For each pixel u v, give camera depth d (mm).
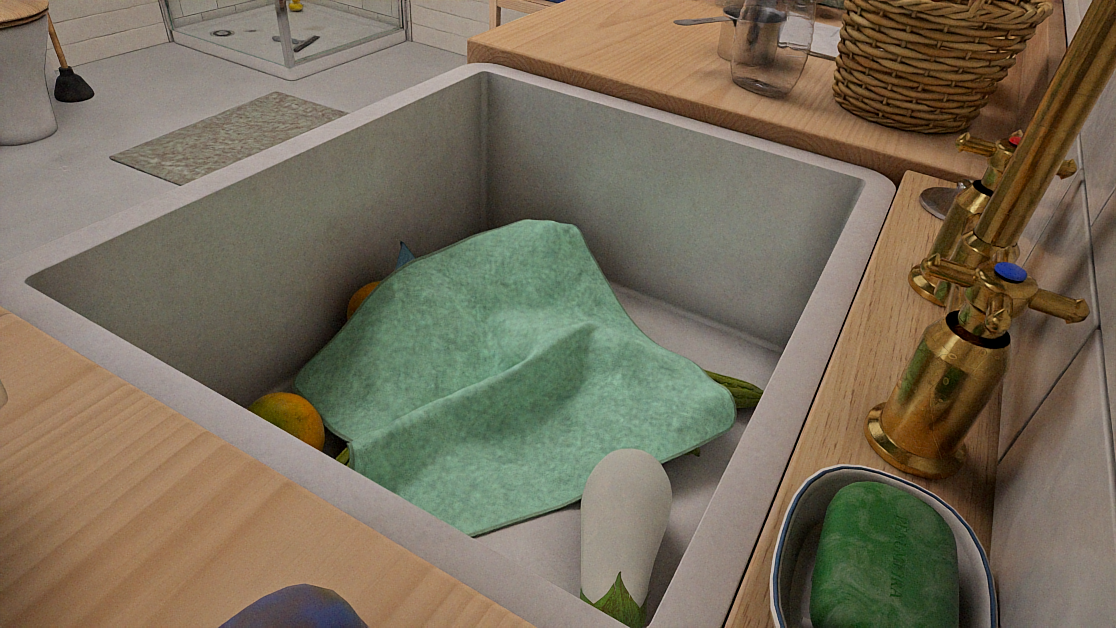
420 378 687
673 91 773
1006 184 377
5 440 332
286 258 663
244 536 303
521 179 893
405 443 633
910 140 717
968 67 675
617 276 895
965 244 402
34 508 305
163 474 324
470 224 936
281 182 625
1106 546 226
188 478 324
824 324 490
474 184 910
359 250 753
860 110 754
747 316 829
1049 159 359
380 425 636
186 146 2521
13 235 2024
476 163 896
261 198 611
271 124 2721
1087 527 245
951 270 330
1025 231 543
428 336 710
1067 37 832
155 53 3233
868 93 732
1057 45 788
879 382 431
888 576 278
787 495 356
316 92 3025
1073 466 277
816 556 301
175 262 558
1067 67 339
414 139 769
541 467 656
